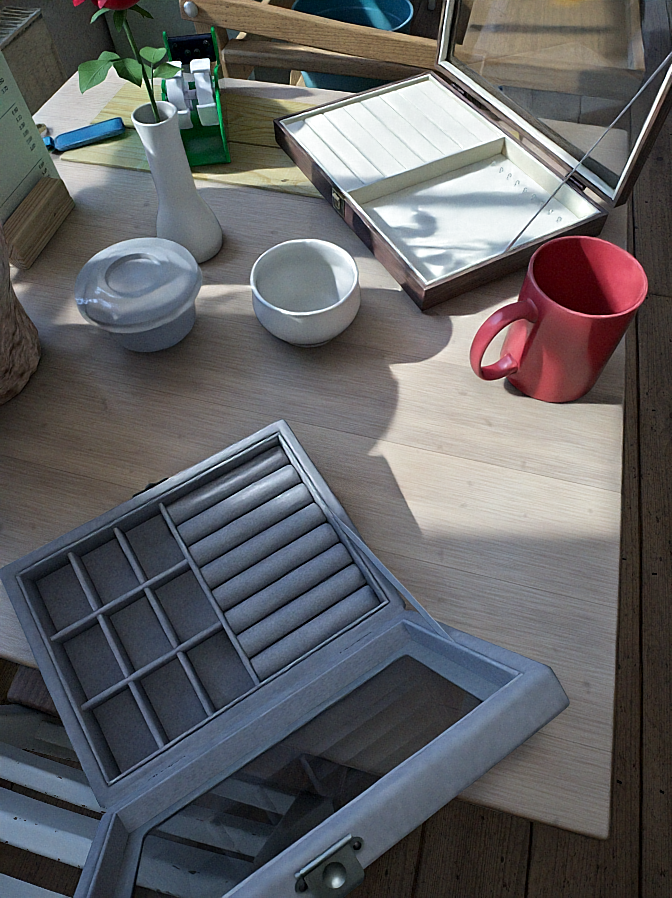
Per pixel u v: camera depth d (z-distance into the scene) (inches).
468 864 35.74
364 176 22.27
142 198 23.48
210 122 23.39
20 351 17.27
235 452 14.96
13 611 14.84
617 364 18.66
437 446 17.18
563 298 18.17
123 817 11.34
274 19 27.71
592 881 35.13
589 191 23.24
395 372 18.63
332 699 12.38
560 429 17.42
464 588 14.97
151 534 14.90
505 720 7.72
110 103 27.05
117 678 13.51
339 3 35.09
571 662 13.98
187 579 14.52
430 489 16.46
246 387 18.42
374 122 24.18
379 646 12.98
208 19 28.40
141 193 23.65
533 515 15.99
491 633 14.37
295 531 14.65
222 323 19.85
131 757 12.88
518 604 14.73
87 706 12.64
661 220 66.72
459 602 14.79
